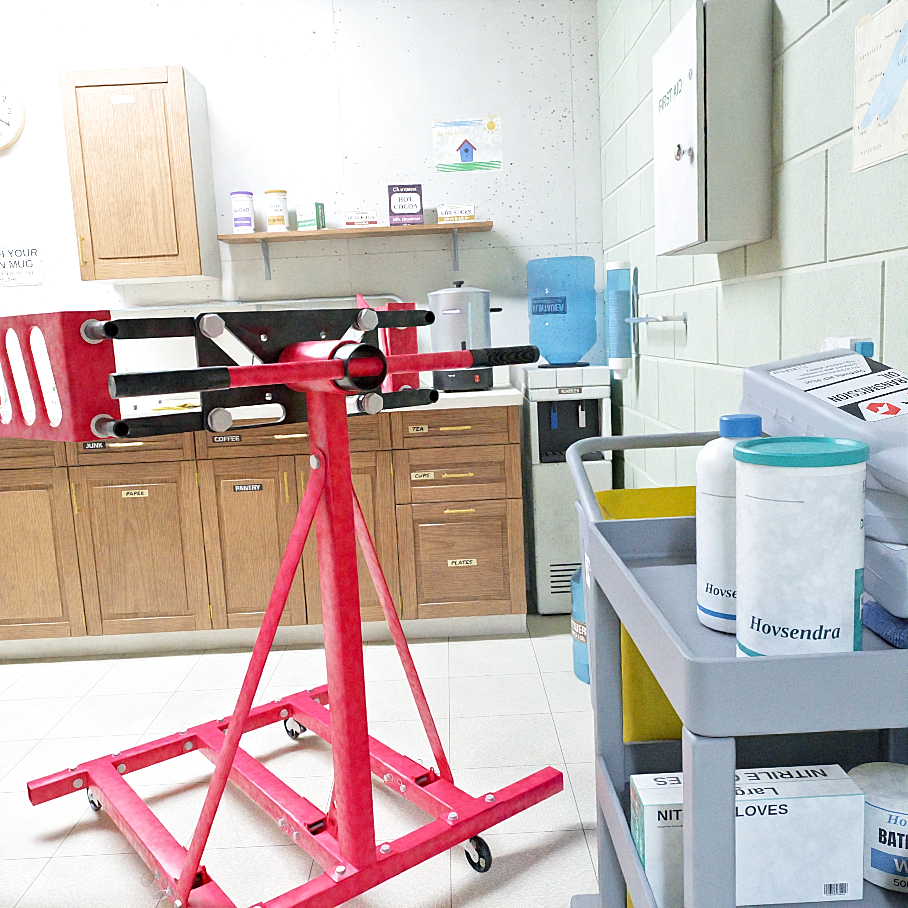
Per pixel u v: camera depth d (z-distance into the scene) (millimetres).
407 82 3480
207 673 3030
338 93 3483
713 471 859
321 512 1592
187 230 3253
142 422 1485
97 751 2488
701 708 684
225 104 3485
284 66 3466
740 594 775
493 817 1866
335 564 1576
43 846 2026
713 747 687
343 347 1462
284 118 3495
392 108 3494
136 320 1464
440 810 1895
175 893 1639
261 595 3166
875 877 968
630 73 2920
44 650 3265
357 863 1662
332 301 3604
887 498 792
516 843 1944
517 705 2650
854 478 716
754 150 1720
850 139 1394
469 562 3155
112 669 3113
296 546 1577
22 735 2616
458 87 3484
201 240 3301
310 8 3435
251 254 3572
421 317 1829
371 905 1759
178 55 3456
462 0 3436
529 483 3498
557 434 3431
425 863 1888
